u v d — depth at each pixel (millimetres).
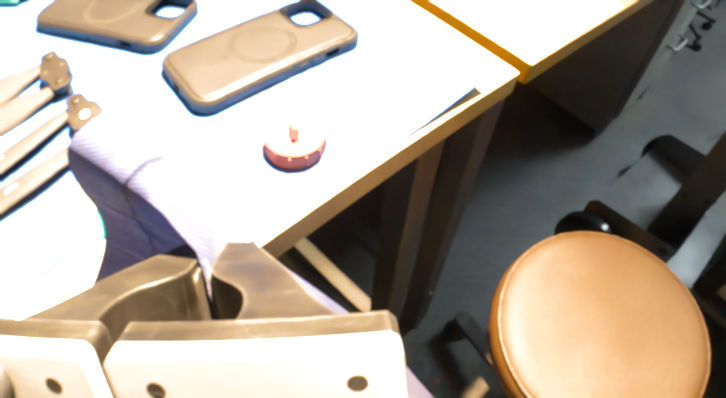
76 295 78
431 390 939
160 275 94
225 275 98
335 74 365
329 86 354
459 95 378
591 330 615
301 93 341
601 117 1574
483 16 487
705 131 1881
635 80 1438
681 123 1863
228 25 368
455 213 709
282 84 341
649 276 698
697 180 1052
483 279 1156
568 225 1171
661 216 1151
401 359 61
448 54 426
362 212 1180
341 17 417
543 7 539
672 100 1958
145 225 122
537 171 1452
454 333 1022
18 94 252
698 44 2330
